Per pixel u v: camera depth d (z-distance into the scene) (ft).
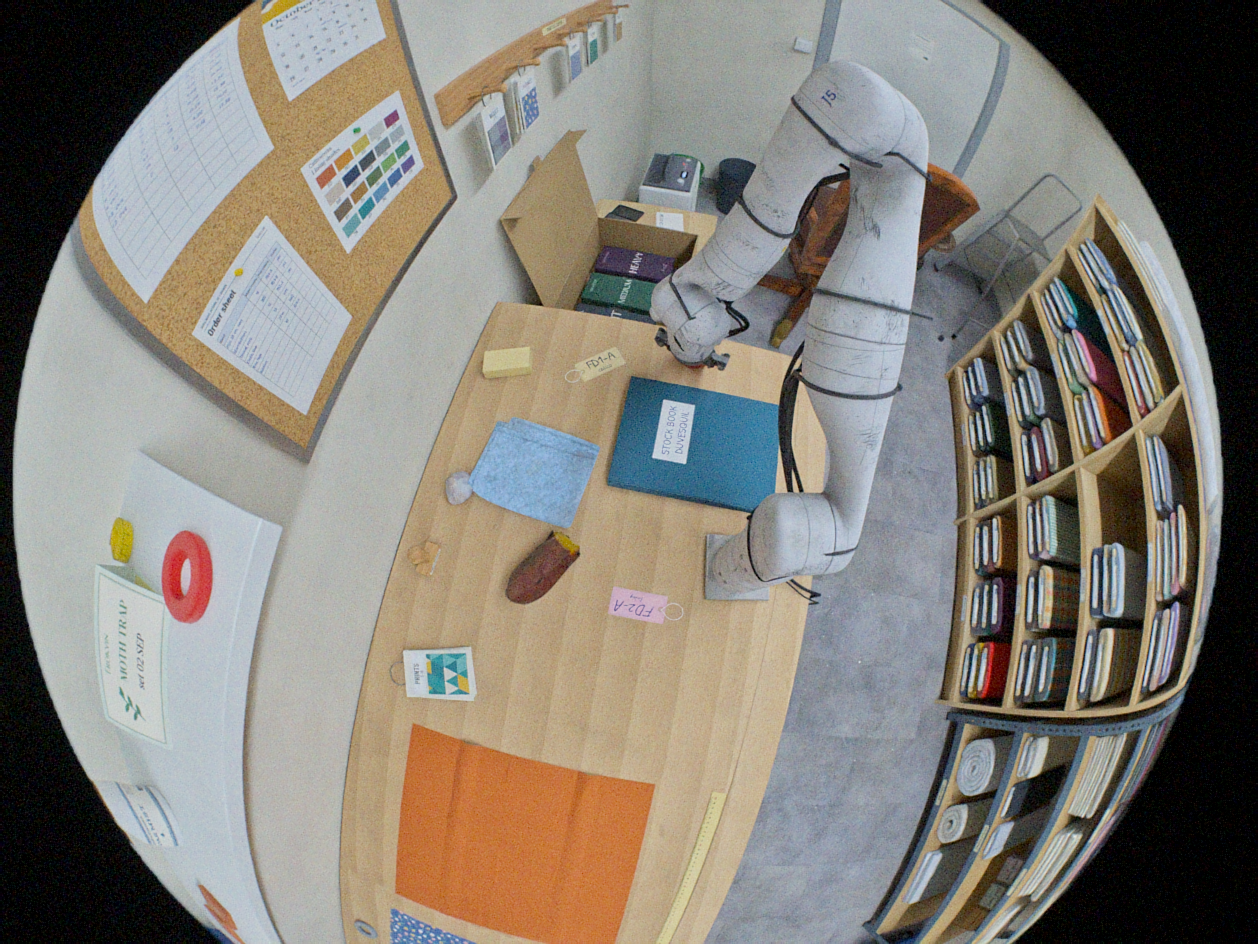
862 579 5.223
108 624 0.409
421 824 1.953
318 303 1.395
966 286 6.952
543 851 1.921
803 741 4.609
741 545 1.791
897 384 1.104
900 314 0.944
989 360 5.304
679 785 2.054
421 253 2.023
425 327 2.300
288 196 1.016
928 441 5.818
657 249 4.265
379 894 1.726
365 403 1.952
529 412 2.758
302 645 1.711
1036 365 4.002
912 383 6.141
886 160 0.770
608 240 4.314
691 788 2.045
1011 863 2.011
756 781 2.040
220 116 0.483
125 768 0.372
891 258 0.910
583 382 2.816
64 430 0.355
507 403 2.783
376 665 2.273
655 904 1.786
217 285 0.882
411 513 2.566
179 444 0.921
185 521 0.660
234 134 0.608
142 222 0.430
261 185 0.869
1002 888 1.713
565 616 2.367
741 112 5.775
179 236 0.630
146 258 0.528
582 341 2.919
